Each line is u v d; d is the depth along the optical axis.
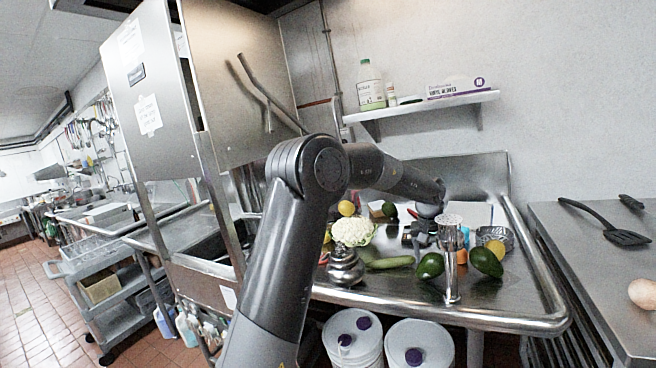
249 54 0.974
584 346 0.509
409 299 0.596
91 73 2.862
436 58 1.085
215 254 1.450
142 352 1.589
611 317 0.370
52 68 2.494
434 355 0.920
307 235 0.296
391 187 0.466
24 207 4.701
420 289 0.670
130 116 0.960
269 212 0.307
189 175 0.843
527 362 0.922
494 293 0.587
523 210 1.064
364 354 0.996
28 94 3.011
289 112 1.103
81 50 2.307
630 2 0.713
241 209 1.659
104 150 3.062
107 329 1.632
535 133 0.970
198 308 1.130
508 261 0.688
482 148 1.089
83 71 2.831
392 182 0.455
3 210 4.978
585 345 0.519
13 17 1.513
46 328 1.949
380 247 0.939
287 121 1.171
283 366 0.256
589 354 0.494
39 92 3.065
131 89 0.905
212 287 0.979
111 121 2.127
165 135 0.858
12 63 2.112
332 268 0.742
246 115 0.940
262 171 1.506
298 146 0.309
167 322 1.635
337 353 1.025
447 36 1.039
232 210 1.795
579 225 0.650
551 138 0.945
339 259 0.725
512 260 0.687
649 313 0.352
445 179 1.167
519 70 0.942
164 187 2.430
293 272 0.280
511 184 1.065
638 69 0.749
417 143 1.228
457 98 0.859
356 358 0.992
